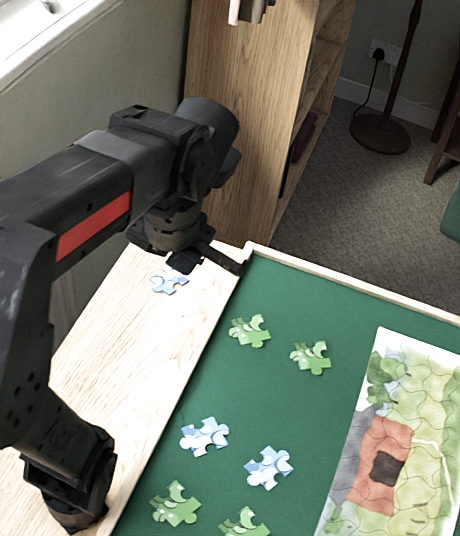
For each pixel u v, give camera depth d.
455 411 0.690
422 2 2.122
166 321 0.790
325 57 1.993
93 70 1.057
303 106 1.765
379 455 0.644
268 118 1.492
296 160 2.056
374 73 2.408
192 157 0.470
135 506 0.582
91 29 0.986
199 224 0.644
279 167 1.586
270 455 0.634
